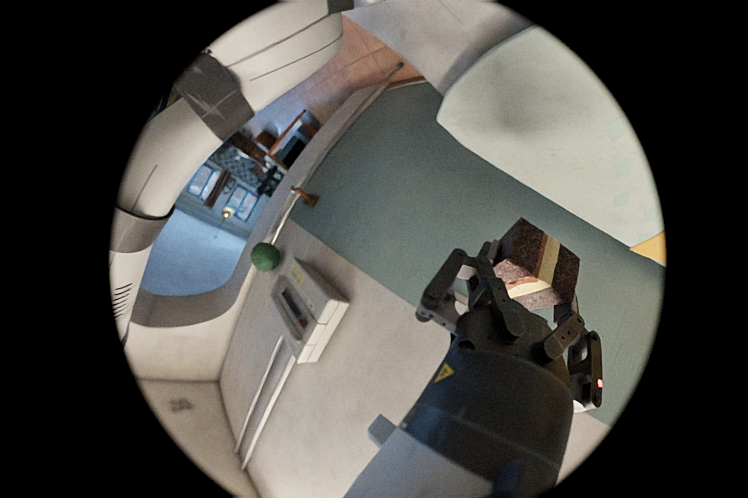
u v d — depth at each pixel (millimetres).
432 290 103
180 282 1770
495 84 155
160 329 563
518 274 126
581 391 63
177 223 2880
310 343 464
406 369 386
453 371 68
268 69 56
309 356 485
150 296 640
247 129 3279
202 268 2451
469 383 57
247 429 604
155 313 600
